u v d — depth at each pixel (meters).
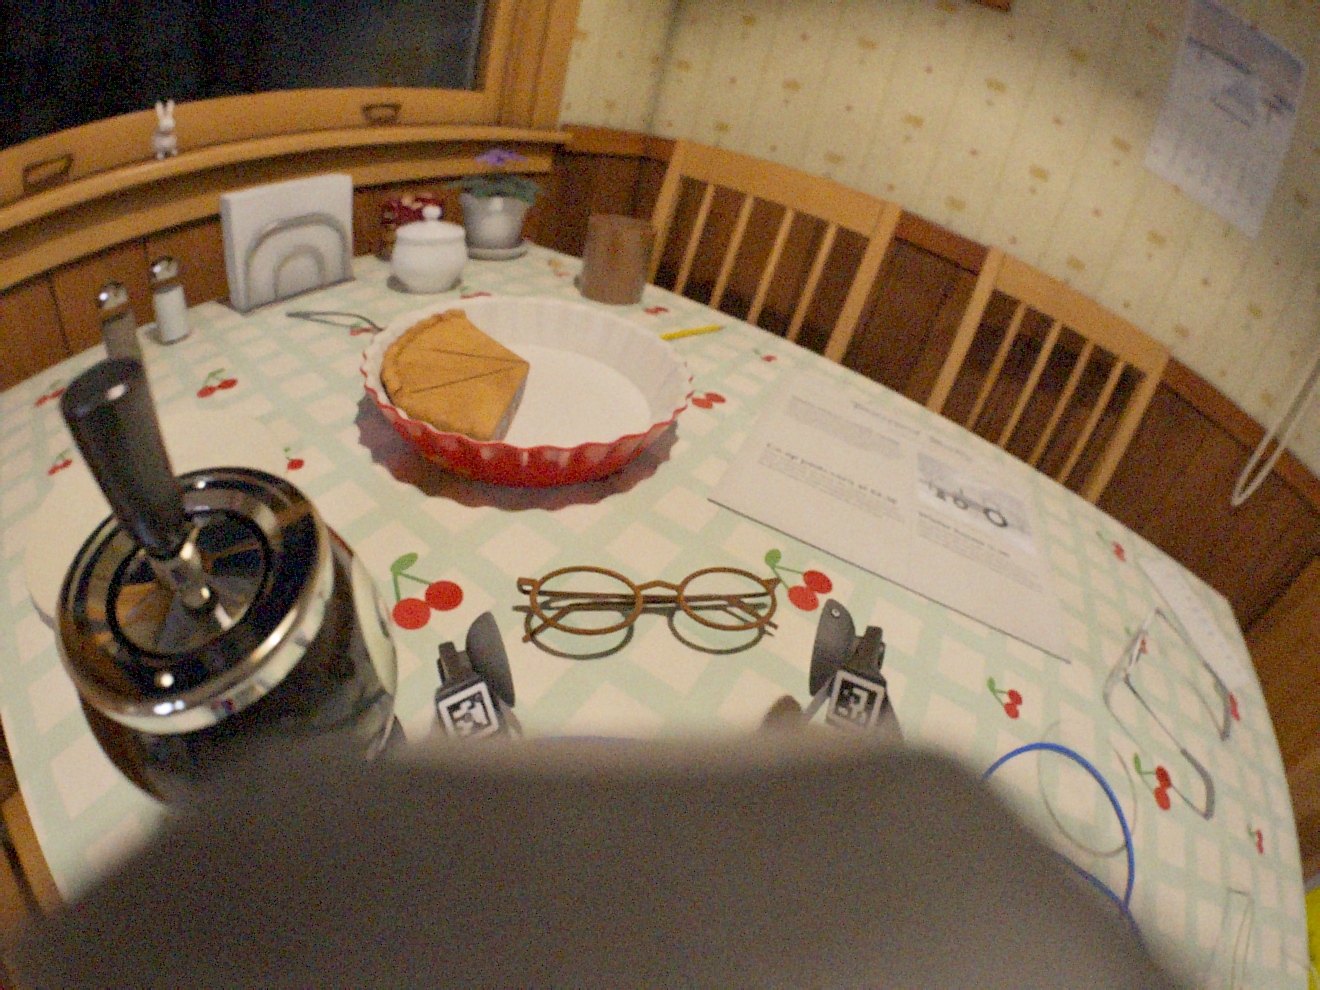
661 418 0.337
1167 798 0.204
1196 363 0.670
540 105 0.772
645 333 0.432
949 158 0.791
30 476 0.208
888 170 0.867
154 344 0.362
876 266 0.728
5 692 0.115
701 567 0.299
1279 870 0.140
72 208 0.276
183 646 0.082
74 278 0.321
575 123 0.884
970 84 0.691
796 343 1.159
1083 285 0.757
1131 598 0.365
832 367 0.589
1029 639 0.298
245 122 0.447
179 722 0.070
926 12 0.652
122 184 0.303
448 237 0.496
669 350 0.413
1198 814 0.191
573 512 0.312
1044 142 0.672
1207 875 0.155
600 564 0.285
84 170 0.294
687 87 0.977
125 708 0.063
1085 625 0.324
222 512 0.117
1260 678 0.632
